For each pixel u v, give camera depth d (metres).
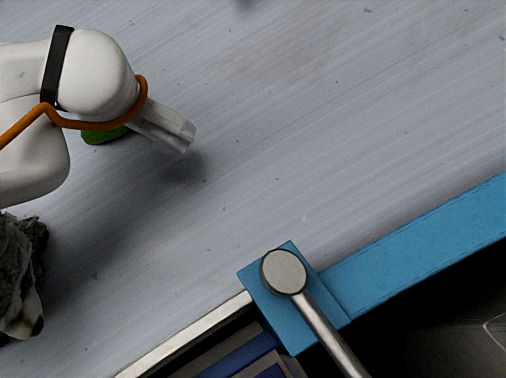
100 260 0.703
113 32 0.824
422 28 0.732
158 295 0.674
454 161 0.668
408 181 0.668
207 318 0.555
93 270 0.700
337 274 0.547
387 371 1.179
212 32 0.790
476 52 0.709
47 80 0.487
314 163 0.694
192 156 0.728
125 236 0.707
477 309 0.749
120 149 0.752
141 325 0.666
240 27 0.784
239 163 0.712
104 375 0.656
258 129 0.724
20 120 0.461
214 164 0.718
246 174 0.705
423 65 0.715
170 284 0.676
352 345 1.335
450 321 0.762
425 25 0.733
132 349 0.659
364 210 0.665
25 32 0.857
